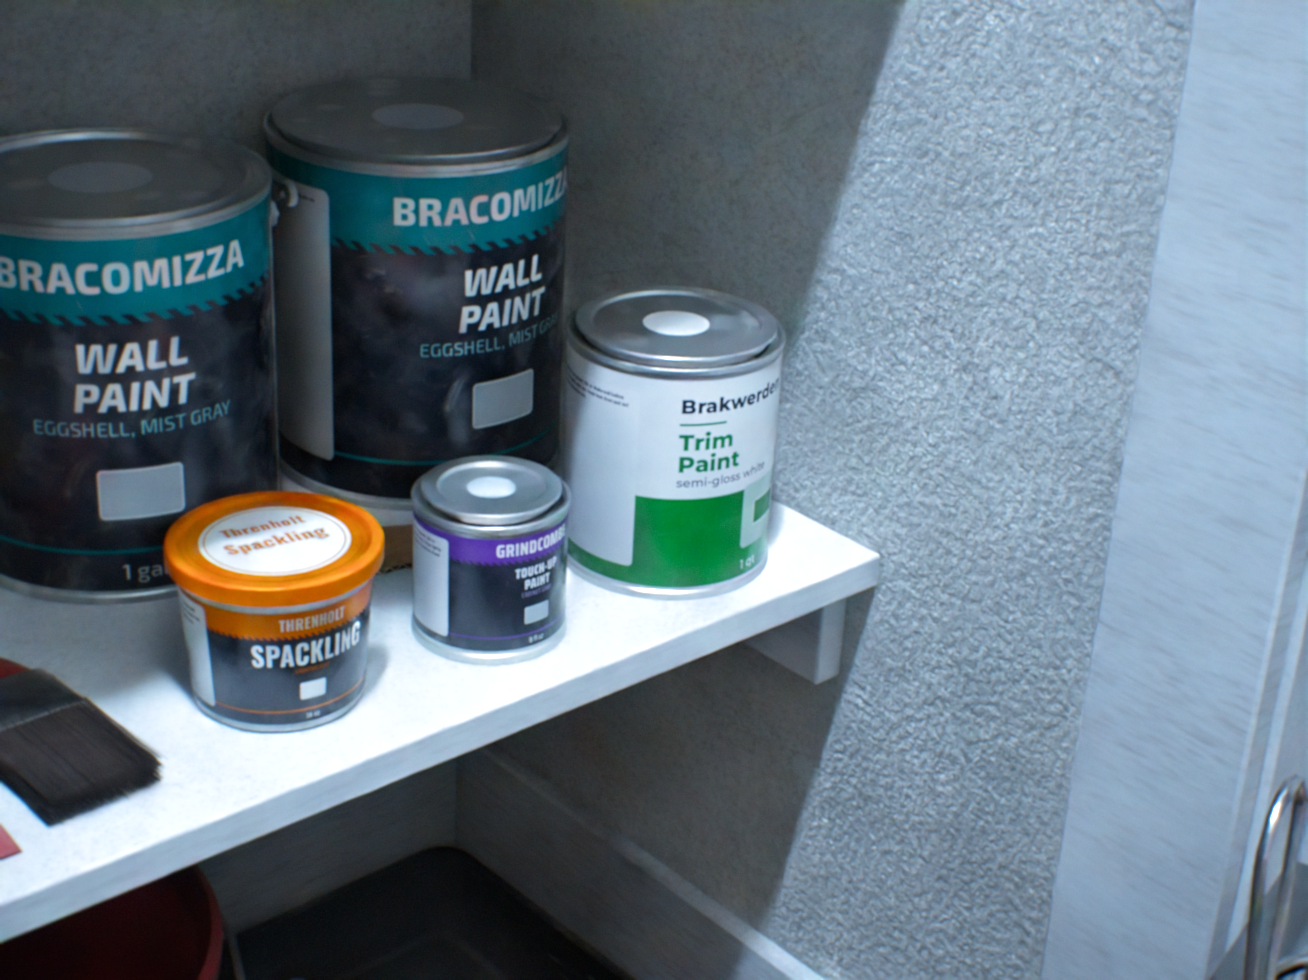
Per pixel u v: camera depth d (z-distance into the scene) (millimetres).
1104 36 899
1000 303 981
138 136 1049
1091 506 970
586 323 1013
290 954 1364
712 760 1241
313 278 1064
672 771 1275
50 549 987
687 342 1002
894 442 1058
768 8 1048
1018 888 1071
